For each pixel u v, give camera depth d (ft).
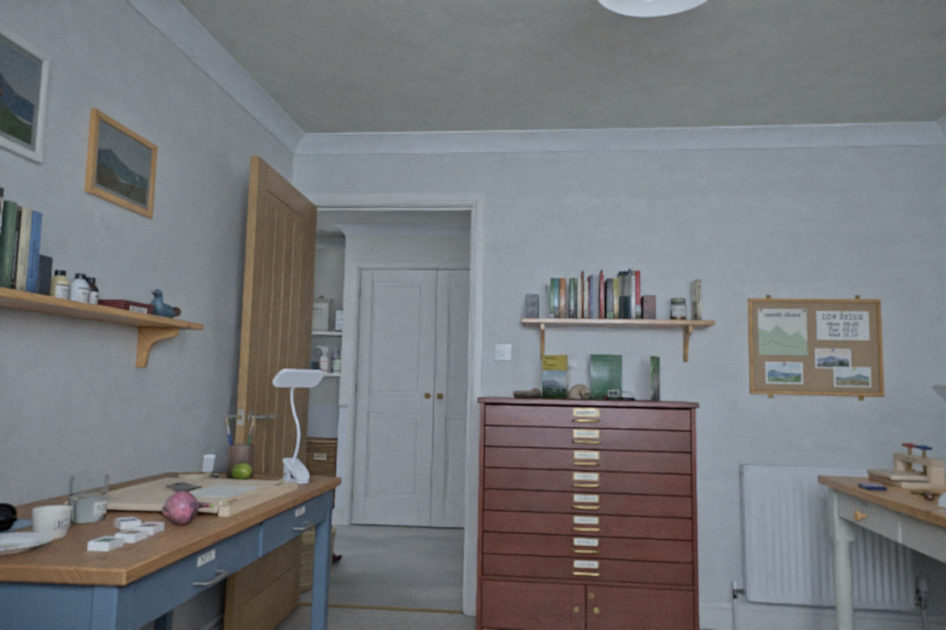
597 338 11.827
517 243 12.129
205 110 9.484
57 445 6.722
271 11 8.402
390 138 12.363
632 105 10.915
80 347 7.024
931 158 11.598
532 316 11.448
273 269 10.422
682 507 9.943
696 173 11.949
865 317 11.401
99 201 7.295
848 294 11.504
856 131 11.601
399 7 8.240
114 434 7.583
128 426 7.829
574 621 9.929
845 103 10.723
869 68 9.575
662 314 11.762
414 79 10.149
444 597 12.474
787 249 11.672
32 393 6.394
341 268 21.238
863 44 8.928
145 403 8.147
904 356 11.322
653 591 9.867
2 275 5.401
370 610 11.684
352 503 18.766
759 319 11.559
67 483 6.868
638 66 9.606
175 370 8.782
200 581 5.052
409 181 12.435
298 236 11.534
